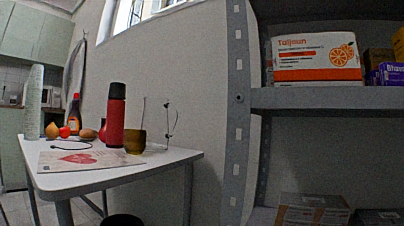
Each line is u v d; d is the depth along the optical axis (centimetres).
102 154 48.5
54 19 158.4
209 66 71.8
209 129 69.8
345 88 16.1
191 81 76.3
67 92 142.3
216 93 69.2
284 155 52.9
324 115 45.6
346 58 17.7
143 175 38.6
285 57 23.0
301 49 21.6
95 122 122.3
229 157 23.9
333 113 43.9
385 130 33.2
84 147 56.8
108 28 144.1
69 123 80.3
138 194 90.7
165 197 79.7
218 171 66.0
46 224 83.0
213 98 69.8
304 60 21.3
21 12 120.6
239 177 22.8
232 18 25.0
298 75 21.8
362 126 38.4
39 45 147.8
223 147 65.8
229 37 25.1
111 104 61.5
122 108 63.7
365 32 37.3
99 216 113.7
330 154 44.1
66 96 142.3
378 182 32.4
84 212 114.1
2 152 101.0
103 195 98.5
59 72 198.3
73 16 200.4
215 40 71.0
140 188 90.0
